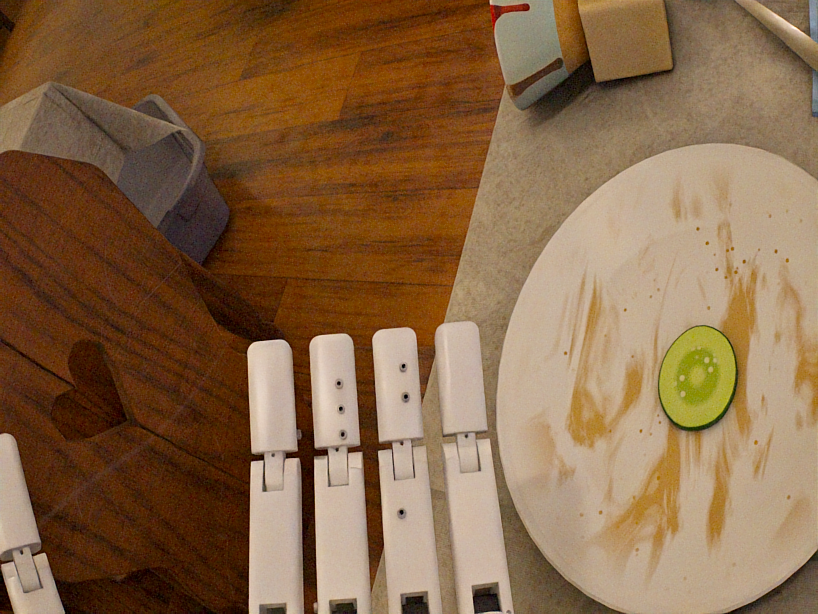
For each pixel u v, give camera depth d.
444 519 0.403
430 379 0.447
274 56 2.223
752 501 0.302
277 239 1.849
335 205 1.771
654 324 0.366
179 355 0.721
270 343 0.227
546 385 0.384
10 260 0.591
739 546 0.294
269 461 0.222
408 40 1.868
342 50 2.020
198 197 1.861
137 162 2.248
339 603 0.199
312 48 2.115
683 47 0.432
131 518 0.674
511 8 0.414
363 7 2.050
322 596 0.197
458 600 0.200
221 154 2.171
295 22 2.236
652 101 0.431
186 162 2.275
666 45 0.411
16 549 0.177
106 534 0.653
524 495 0.359
